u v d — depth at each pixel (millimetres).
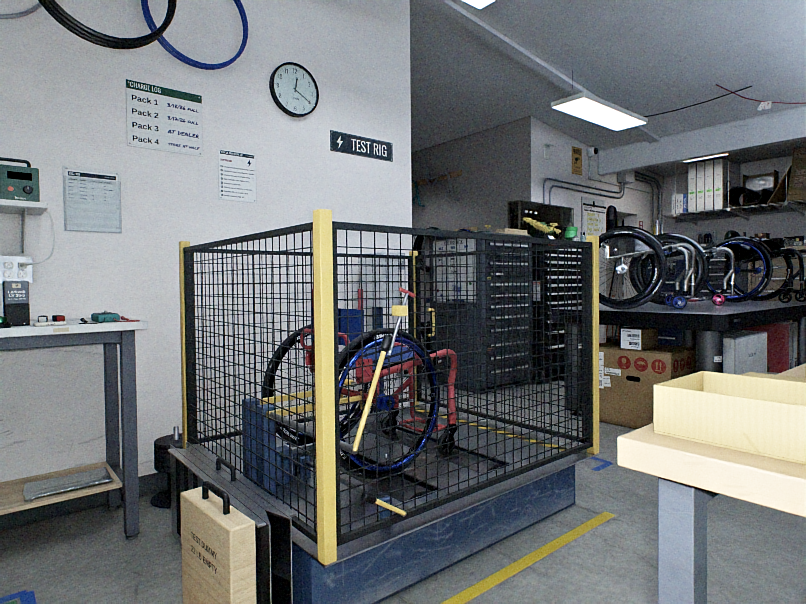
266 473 1884
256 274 2932
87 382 2408
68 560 1964
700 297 5234
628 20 3984
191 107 2690
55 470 2332
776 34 4005
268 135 2970
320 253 1403
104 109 2440
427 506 1678
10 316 1903
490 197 6345
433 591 1742
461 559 1927
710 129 5749
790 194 6222
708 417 573
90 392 2416
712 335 3226
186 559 1529
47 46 2296
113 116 2465
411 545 1768
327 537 1425
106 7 2441
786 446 518
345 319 2103
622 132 6123
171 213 2637
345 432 2509
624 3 3788
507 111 5806
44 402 2303
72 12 2355
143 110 2544
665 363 3463
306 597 1548
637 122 5362
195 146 2706
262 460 1769
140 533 2173
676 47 4290
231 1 2824
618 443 605
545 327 5220
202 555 1441
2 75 2196
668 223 7981
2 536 2159
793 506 476
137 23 2527
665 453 564
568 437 2427
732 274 4178
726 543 2039
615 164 6609
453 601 1682
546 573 1842
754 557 1934
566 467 2171
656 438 597
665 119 5674
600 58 4554
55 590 1770
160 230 2604
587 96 4640
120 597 1726
